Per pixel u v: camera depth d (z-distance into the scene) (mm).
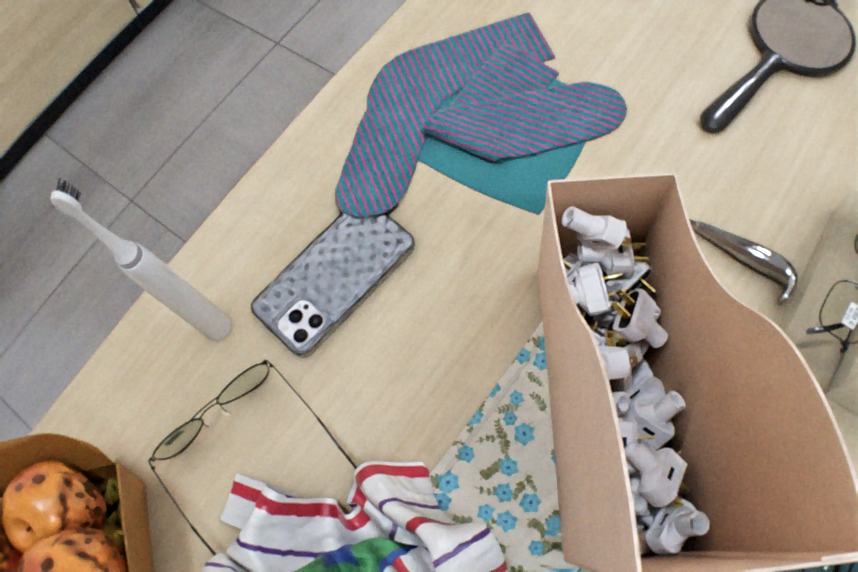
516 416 576
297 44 1866
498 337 601
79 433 606
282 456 583
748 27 687
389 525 551
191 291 544
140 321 637
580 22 706
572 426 418
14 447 498
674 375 497
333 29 1872
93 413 611
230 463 585
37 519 458
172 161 1775
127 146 1808
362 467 545
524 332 600
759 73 654
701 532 420
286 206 663
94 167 1796
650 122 658
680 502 439
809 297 586
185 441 595
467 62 696
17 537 469
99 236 432
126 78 1891
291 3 1921
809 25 671
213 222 665
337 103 698
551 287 496
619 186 474
